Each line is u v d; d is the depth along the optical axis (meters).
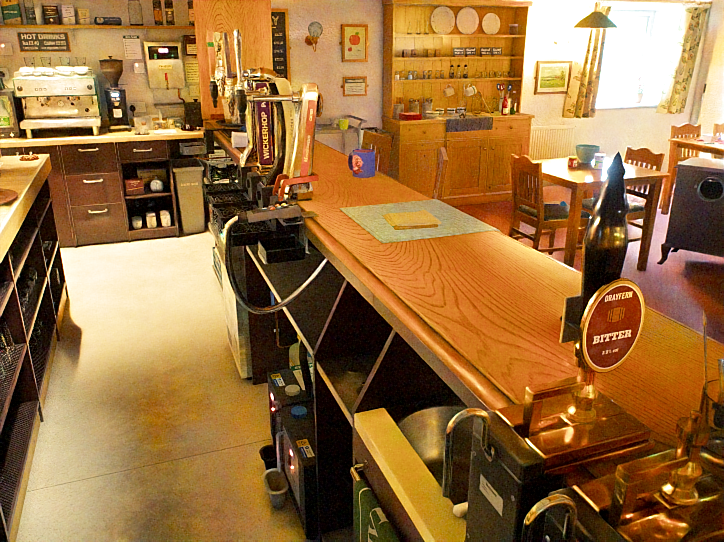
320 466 1.915
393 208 1.962
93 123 4.867
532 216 4.706
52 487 2.361
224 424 2.750
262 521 2.194
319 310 2.123
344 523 2.027
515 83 6.540
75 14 4.979
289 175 2.044
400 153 5.987
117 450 2.575
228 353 3.376
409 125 5.925
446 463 0.766
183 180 5.293
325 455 1.908
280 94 2.149
